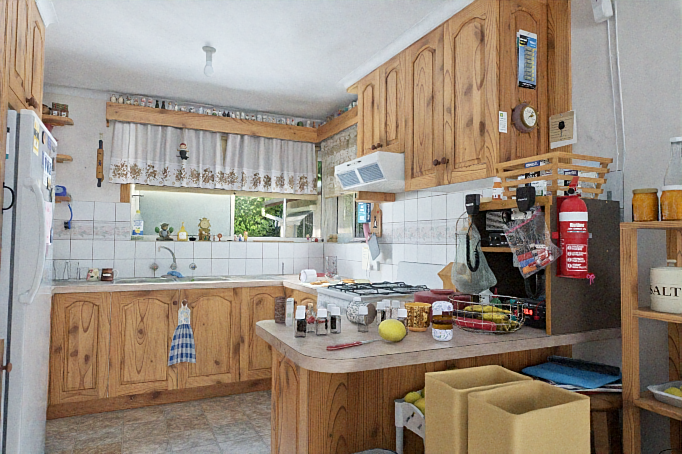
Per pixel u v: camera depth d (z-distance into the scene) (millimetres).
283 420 1648
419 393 1552
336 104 3914
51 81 3423
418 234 3015
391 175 2573
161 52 2867
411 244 3086
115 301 3121
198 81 3384
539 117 2074
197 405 3266
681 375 1532
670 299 1362
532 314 1706
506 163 1867
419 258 2997
